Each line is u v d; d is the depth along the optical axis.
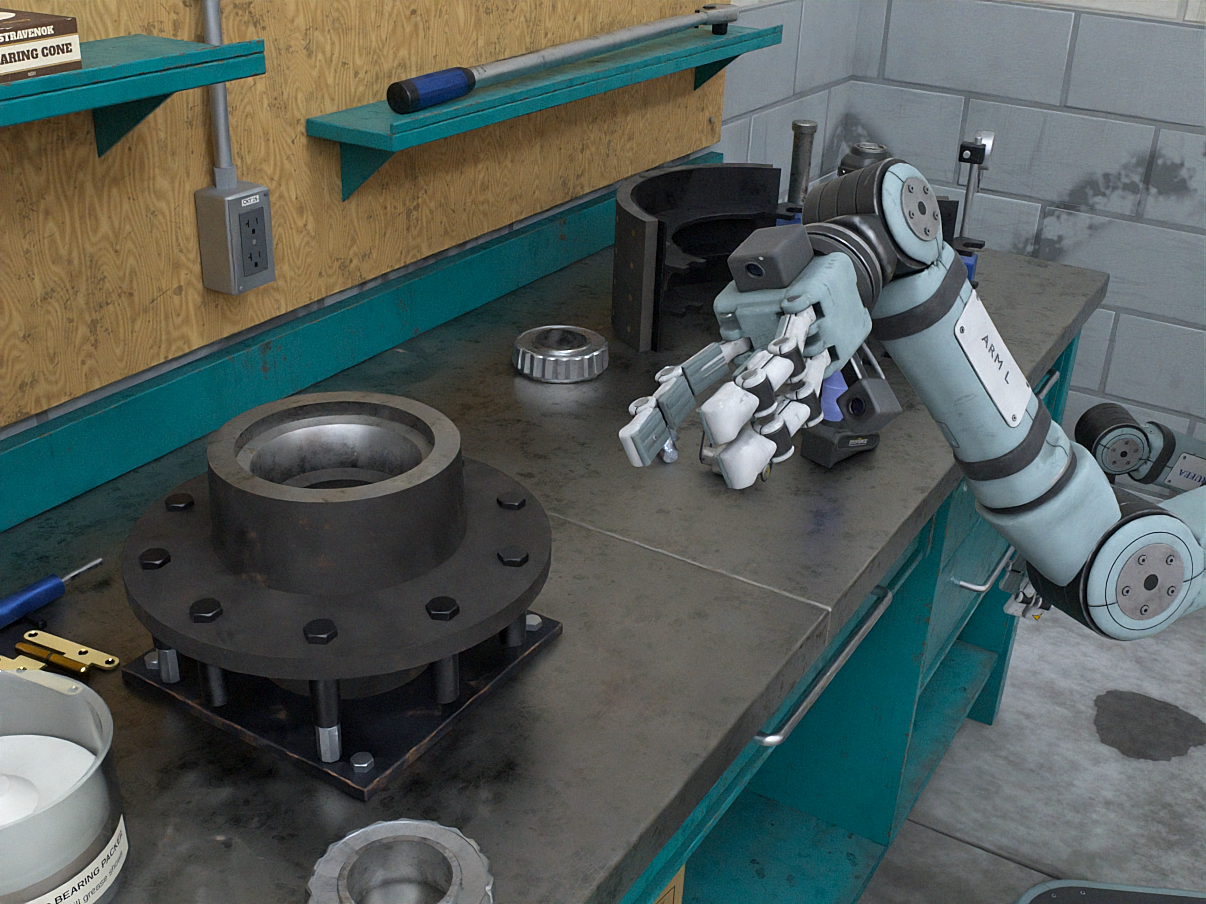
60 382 1.260
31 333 1.216
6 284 1.178
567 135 1.932
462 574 0.974
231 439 0.990
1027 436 0.809
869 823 1.931
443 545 0.979
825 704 1.893
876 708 1.847
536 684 1.057
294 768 0.953
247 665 0.887
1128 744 2.427
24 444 1.233
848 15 2.818
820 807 1.970
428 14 1.587
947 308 0.763
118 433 1.330
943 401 0.800
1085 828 2.217
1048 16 2.656
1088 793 2.299
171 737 0.978
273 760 0.960
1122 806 2.270
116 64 1.019
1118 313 2.807
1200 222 2.648
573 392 1.585
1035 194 2.806
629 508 1.329
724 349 0.692
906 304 0.762
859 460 1.447
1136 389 2.845
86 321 1.268
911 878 2.100
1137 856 2.158
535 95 1.603
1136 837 2.200
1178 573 0.858
